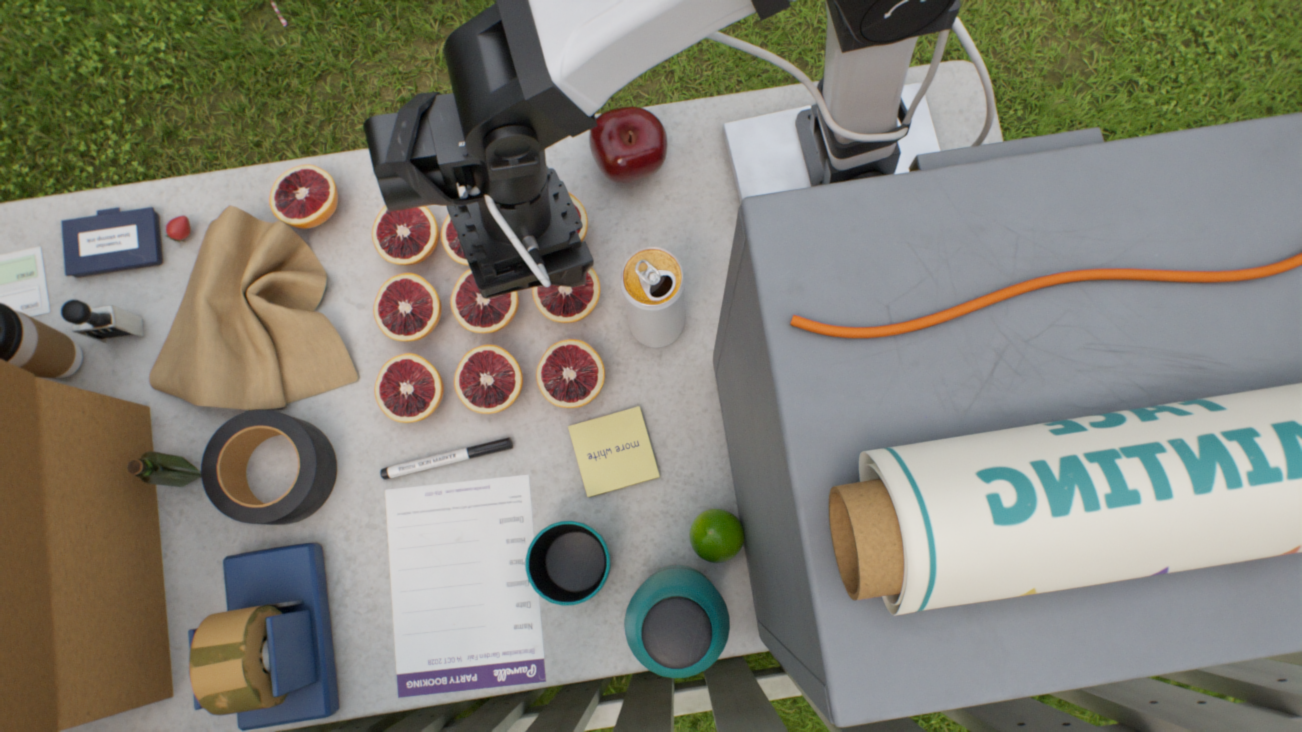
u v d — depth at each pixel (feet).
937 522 1.163
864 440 1.385
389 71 5.394
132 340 2.751
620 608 2.641
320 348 2.686
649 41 1.531
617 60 1.561
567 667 2.618
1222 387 1.396
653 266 2.297
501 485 2.690
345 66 5.351
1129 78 5.361
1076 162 1.446
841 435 1.386
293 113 5.358
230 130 5.344
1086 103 5.311
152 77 5.319
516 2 1.552
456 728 3.582
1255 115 5.296
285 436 2.552
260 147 5.329
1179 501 1.168
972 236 1.430
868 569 1.179
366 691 2.609
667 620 1.817
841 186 1.441
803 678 1.639
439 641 2.628
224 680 2.199
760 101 2.856
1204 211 1.435
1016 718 2.331
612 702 3.978
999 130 2.846
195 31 5.404
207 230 2.771
